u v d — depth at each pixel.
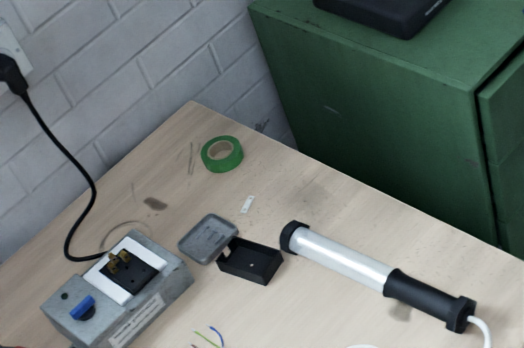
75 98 1.512
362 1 1.473
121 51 1.540
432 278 1.280
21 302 1.433
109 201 1.527
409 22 1.432
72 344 1.352
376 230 1.357
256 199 1.452
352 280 1.310
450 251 1.302
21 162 1.487
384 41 1.478
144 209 1.496
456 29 1.456
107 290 1.326
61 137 1.522
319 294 1.309
